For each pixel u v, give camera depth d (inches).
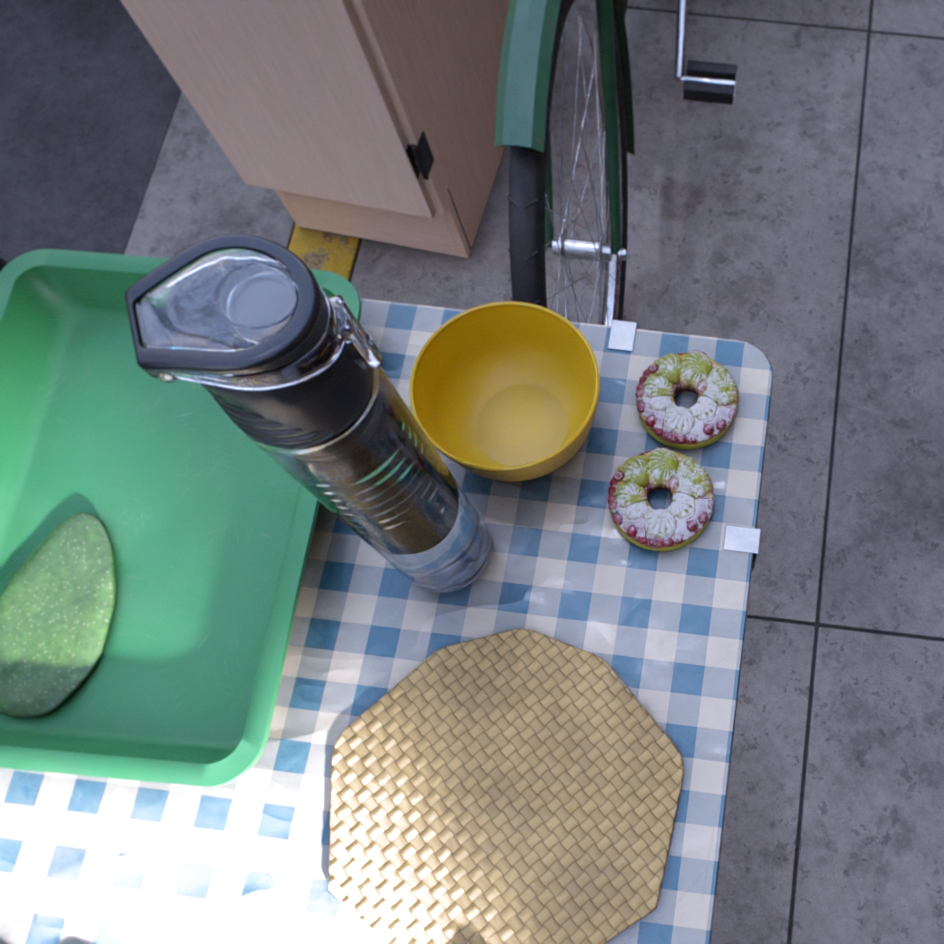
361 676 19.92
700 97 52.22
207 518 20.81
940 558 53.41
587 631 20.22
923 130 62.18
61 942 18.35
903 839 48.88
